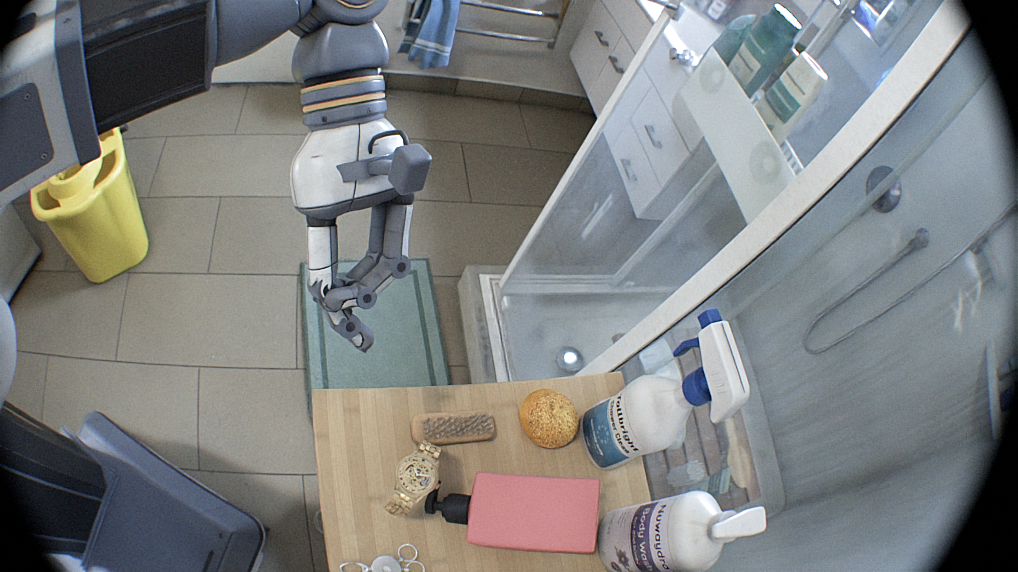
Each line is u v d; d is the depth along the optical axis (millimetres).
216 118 1651
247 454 1127
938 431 809
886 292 1054
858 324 1152
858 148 376
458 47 1867
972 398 713
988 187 686
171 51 201
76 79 153
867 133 363
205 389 1174
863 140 369
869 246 1118
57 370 995
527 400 579
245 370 1244
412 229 1656
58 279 1125
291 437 1195
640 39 1466
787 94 543
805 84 513
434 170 1819
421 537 477
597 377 646
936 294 877
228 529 808
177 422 1095
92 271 1111
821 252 1305
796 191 465
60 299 1100
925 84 284
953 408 773
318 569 1027
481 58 1937
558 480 450
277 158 1641
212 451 1095
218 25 216
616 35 1601
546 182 1957
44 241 1155
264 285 1392
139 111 212
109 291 1190
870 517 656
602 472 576
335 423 516
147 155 1472
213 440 1111
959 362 778
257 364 1265
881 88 336
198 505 817
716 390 392
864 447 1065
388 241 352
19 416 483
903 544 406
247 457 1123
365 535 460
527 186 1915
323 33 272
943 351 838
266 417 1199
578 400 620
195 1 189
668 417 449
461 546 483
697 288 632
